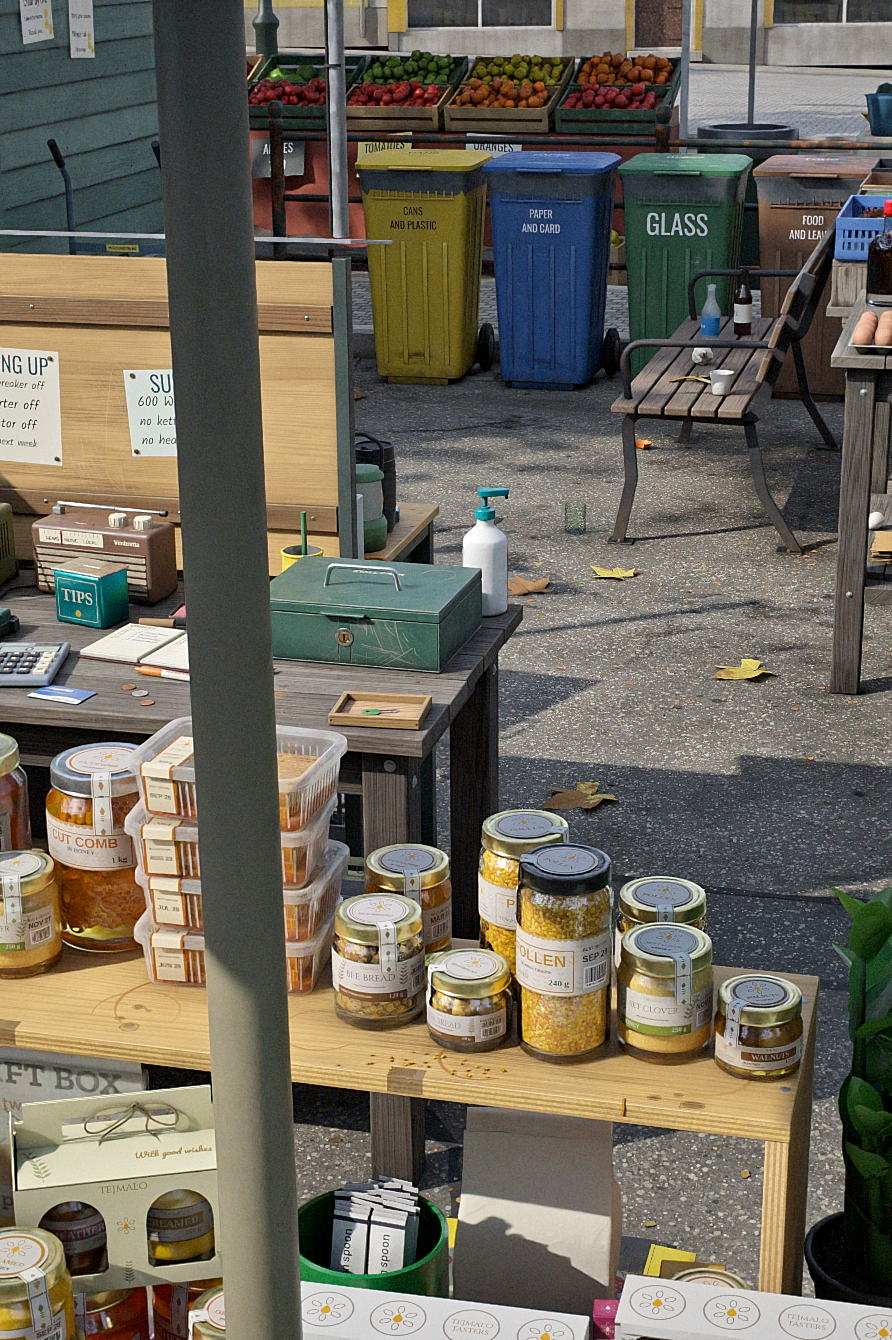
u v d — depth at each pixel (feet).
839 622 17.306
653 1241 10.233
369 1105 11.471
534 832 5.270
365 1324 4.635
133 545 11.574
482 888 5.321
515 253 28.449
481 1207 5.556
